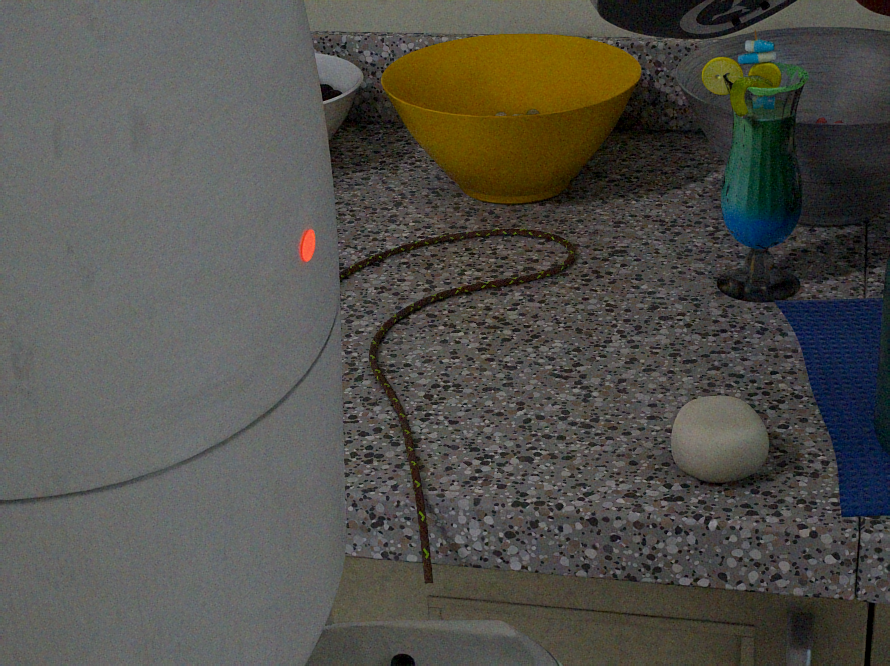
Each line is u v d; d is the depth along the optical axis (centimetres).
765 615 92.3
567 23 131.7
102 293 26.1
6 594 29.3
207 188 26.4
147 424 27.8
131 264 26.1
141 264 26.2
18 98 24.1
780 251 111.2
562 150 115.4
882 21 126.5
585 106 113.0
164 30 24.8
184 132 25.7
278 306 28.8
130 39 24.5
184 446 28.5
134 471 28.2
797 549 83.2
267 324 28.7
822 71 122.7
